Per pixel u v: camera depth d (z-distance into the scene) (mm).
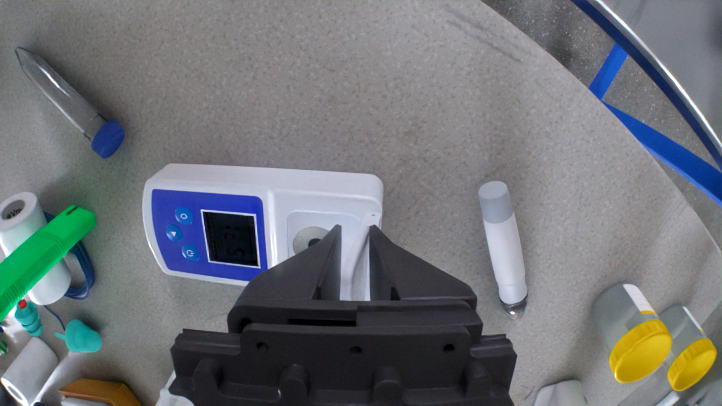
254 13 184
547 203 212
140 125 215
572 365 265
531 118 193
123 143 221
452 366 84
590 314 243
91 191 238
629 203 205
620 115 598
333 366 85
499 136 199
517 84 186
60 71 203
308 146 212
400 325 89
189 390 81
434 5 175
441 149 206
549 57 178
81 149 225
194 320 276
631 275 227
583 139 194
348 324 97
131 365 317
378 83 194
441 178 212
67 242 215
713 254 212
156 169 226
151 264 258
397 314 95
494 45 180
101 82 205
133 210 241
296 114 205
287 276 114
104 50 196
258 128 210
